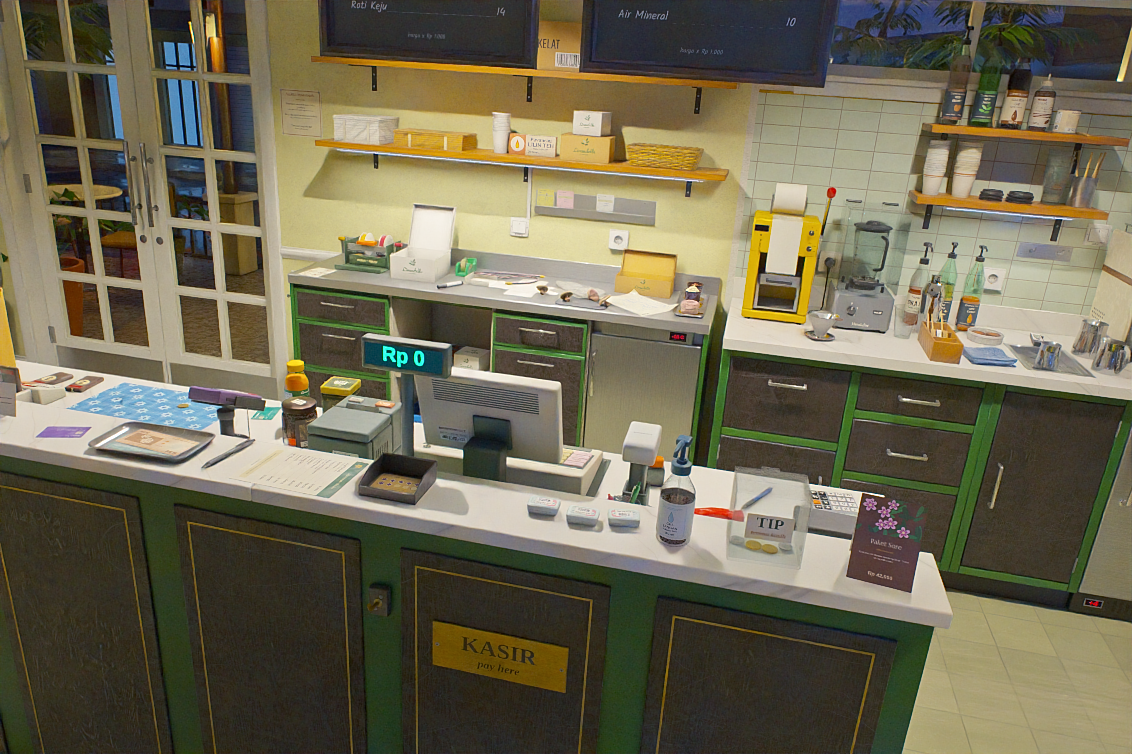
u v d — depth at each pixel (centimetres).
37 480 162.9
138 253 432.0
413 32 145.3
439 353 154.7
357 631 156.3
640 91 338.0
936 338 291.4
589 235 362.6
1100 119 303.3
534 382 158.4
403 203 377.9
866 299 311.1
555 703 150.9
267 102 375.3
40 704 185.4
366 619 155.6
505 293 337.3
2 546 171.4
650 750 149.3
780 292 334.6
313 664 161.7
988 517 299.0
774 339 299.2
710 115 334.7
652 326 317.4
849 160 327.8
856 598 126.4
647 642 142.5
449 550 145.9
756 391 303.8
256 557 156.1
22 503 166.0
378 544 149.1
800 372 297.7
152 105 402.2
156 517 159.5
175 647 170.1
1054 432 283.8
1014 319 331.8
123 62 398.3
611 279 364.9
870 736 137.6
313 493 146.1
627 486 169.3
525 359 335.6
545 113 349.8
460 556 145.8
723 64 135.3
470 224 373.7
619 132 345.3
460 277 359.3
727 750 145.3
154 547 162.2
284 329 412.8
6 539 170.5
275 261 401.4
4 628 180.7
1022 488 292.7
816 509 161.6
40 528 167.1
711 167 341.3
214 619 164.0
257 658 164.8
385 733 164.1
